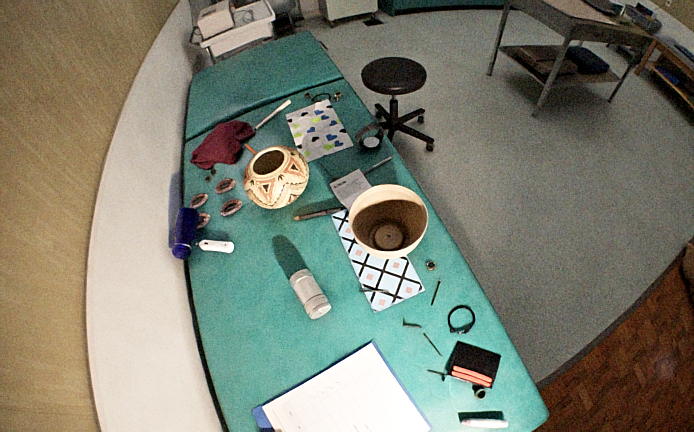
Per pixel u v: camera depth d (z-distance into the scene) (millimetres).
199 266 645
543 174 1687
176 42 958
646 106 2235
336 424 506
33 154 200
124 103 506
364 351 569
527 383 544
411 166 1680
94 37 335
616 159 1801
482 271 1413
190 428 412
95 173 378
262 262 650
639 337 1246
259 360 558
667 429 997
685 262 1349
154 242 561
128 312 389
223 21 1051
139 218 518
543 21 1352
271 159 718
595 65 1800
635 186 1698
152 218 579
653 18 2052
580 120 1966
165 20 830
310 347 574
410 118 1726
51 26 171
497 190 1620
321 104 884
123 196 467
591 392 1144
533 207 1578
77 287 279
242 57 1087
